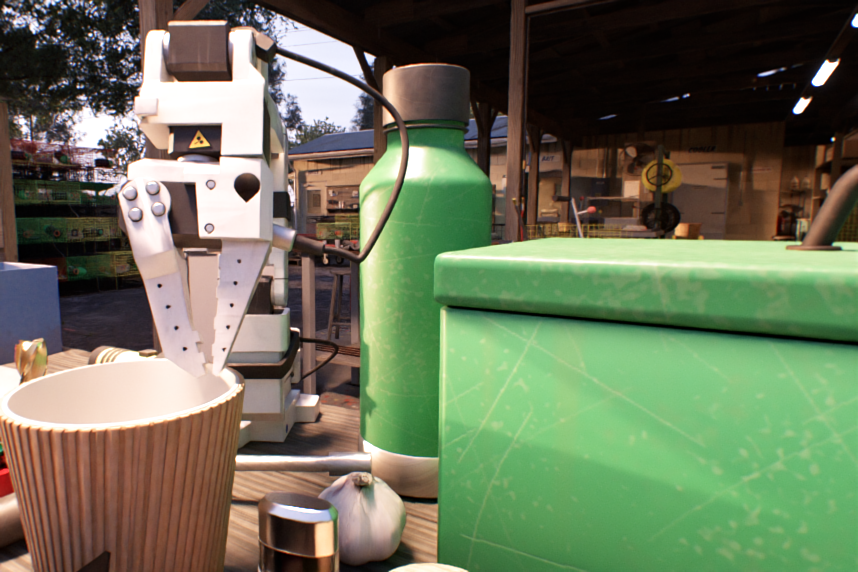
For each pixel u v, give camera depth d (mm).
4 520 313
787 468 185
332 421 520
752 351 187
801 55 6550
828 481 179
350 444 468
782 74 7654
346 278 9357
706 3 4917
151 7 3224
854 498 176
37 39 17018
